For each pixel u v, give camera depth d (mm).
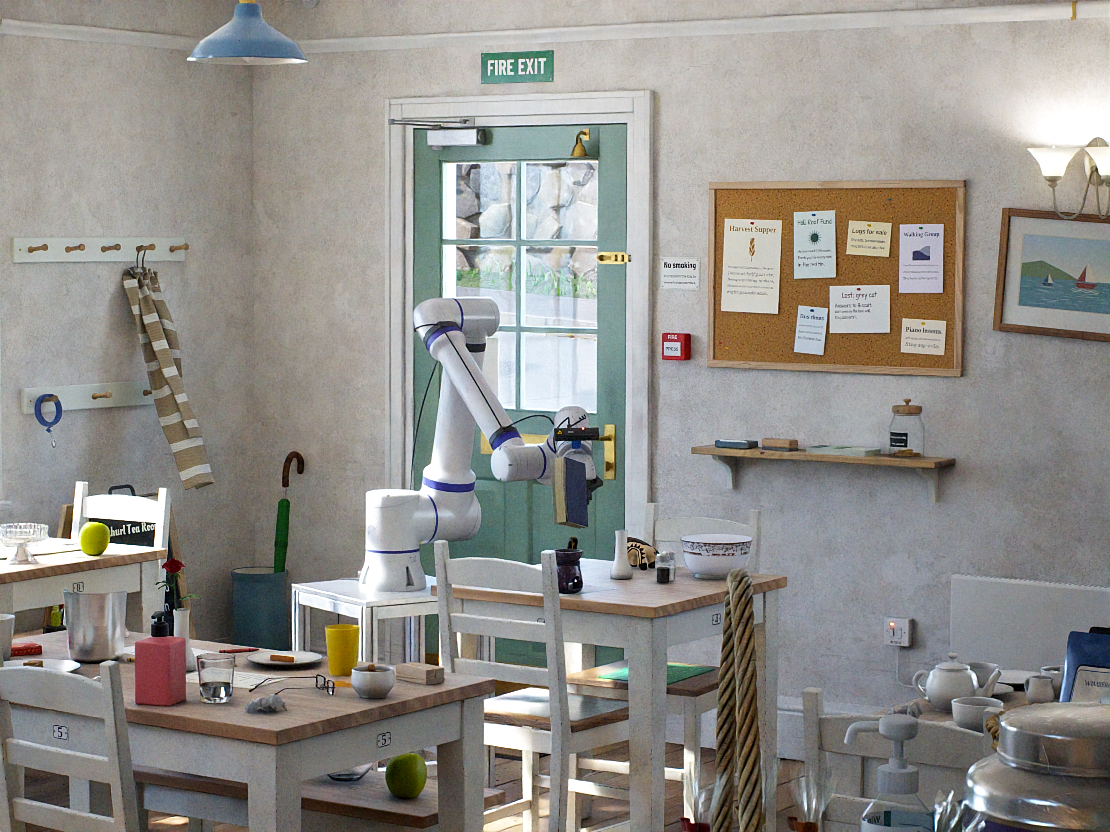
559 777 6387
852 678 8087
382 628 9145
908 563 7953
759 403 8221
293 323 9298
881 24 7892
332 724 4952
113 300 8795
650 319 8418
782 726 8215
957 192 7768
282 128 9276
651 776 6474
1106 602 7513
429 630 9029
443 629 6548
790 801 7610
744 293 8209
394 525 7500
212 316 9217
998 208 7716
